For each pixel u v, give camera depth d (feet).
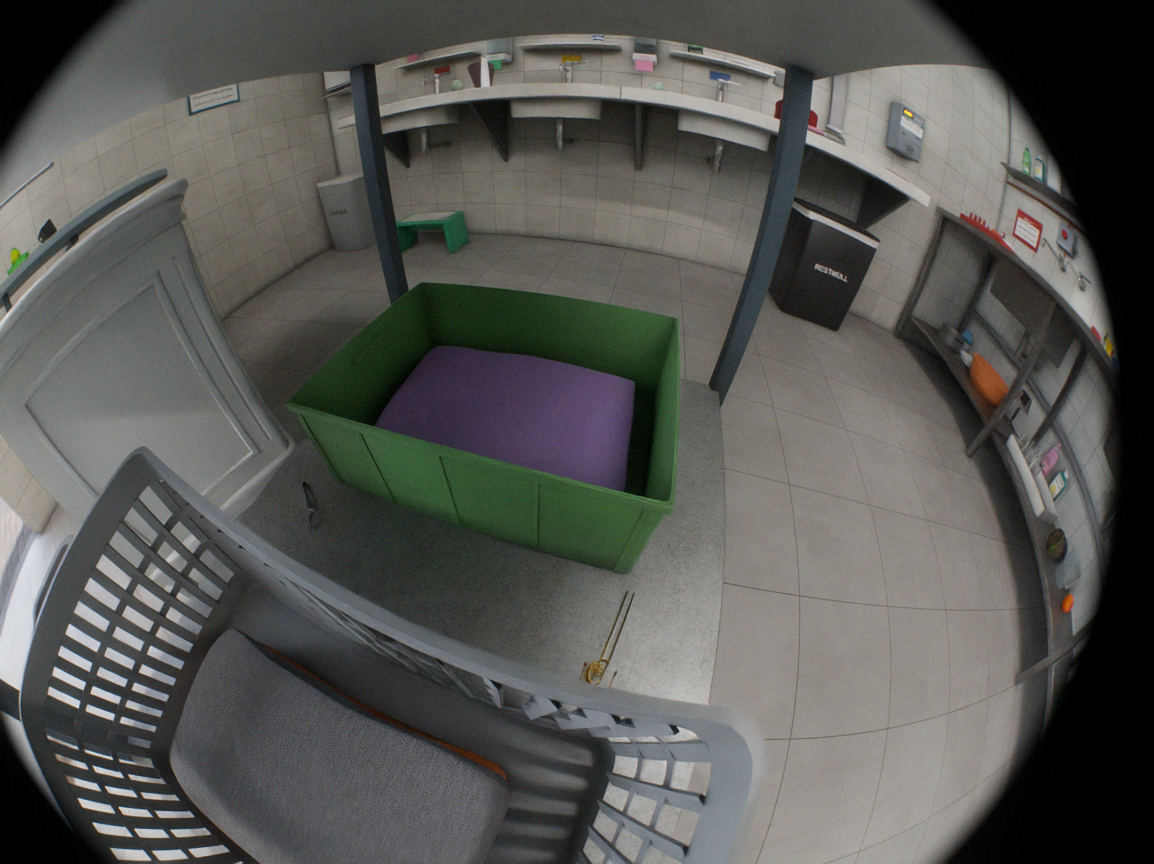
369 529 1.553
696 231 5.345
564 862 0.624
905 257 3.626
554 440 1.610
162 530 0.874
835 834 0.633
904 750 0.833
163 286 1.051
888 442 2.758
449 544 1.510
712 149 4.187
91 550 0.565
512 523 1.367
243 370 1.674
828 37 0.325
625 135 4.538
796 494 2.427
